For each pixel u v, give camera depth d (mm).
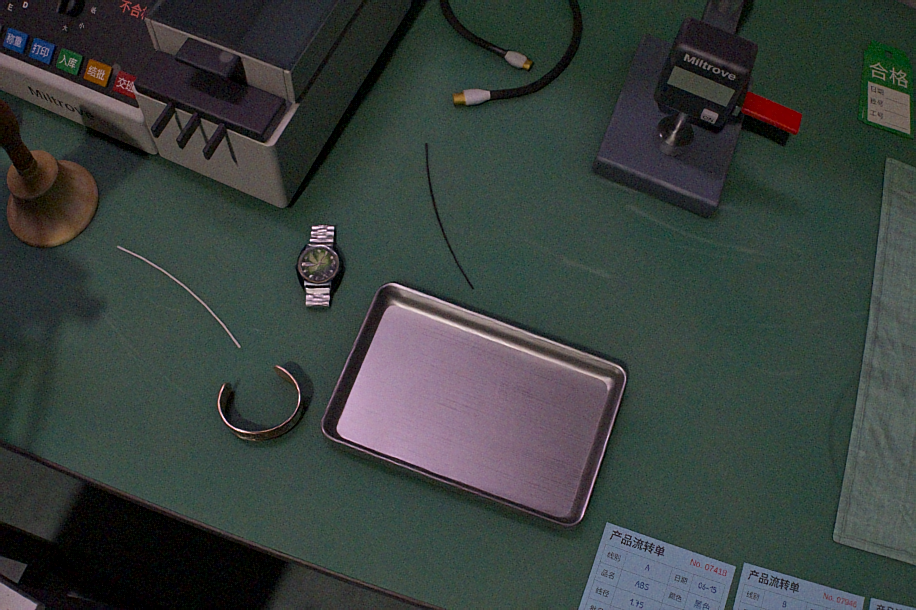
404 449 667
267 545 639
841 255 756
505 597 636
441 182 755
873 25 859
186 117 650
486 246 736
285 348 694
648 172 743
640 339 715
